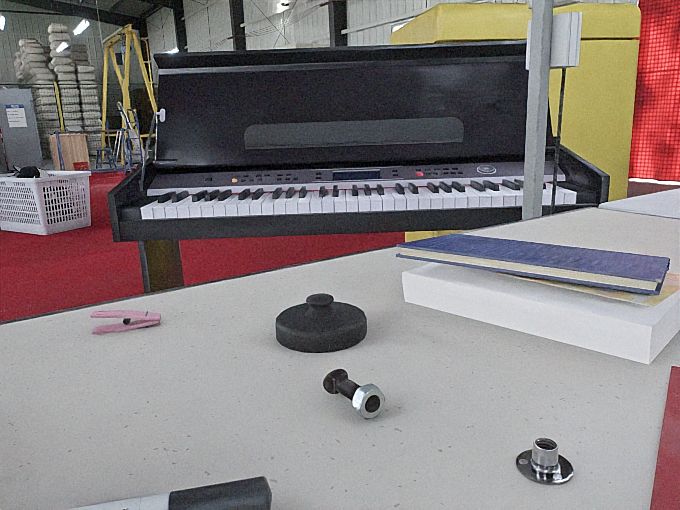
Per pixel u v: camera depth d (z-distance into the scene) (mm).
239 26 15663
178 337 425
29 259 3916
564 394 320
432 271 479
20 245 4384
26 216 5028
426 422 297
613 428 285
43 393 344
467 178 1339
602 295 362
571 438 278
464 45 1394
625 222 778
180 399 330
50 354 402
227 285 552
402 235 4249
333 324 394
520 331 413
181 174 1409
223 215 1184
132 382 354
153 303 506
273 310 476
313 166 1414
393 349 389
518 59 1431
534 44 915
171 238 1176
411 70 1429
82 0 21570
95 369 375
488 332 413
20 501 246
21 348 415
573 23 893
